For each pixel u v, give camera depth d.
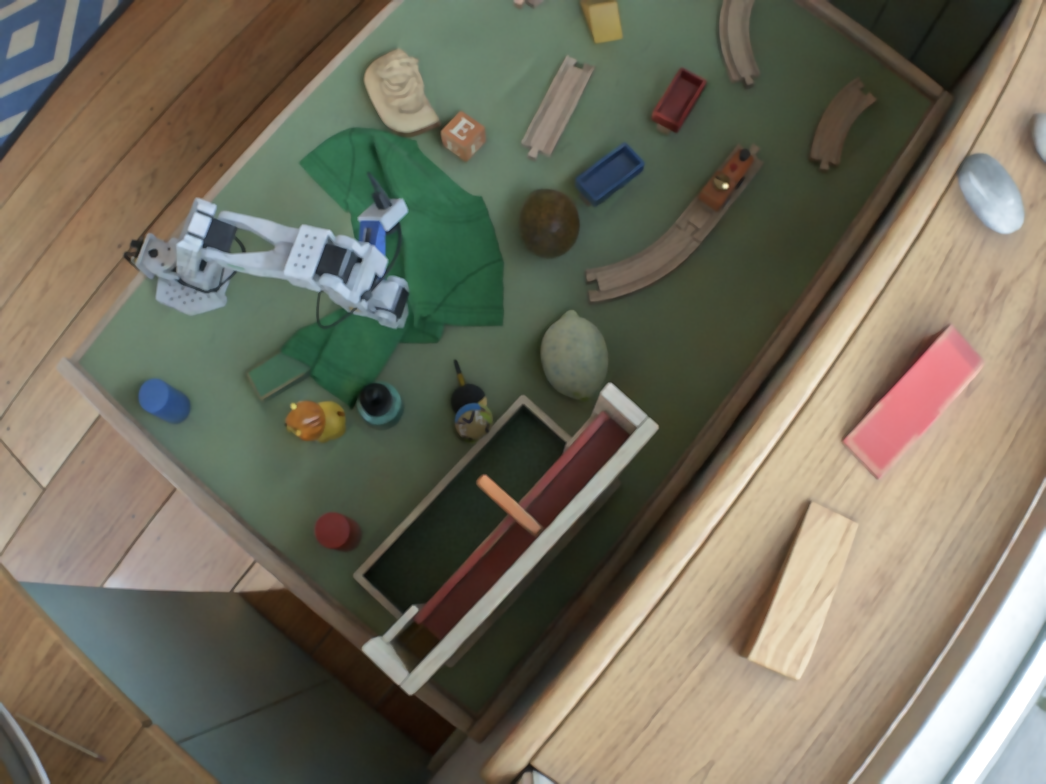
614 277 1.136
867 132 1.191
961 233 0.696
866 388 0.671
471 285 1.143
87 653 0.828
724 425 1.093
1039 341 0.678
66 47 1.851
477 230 1.157
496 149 1.183
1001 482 0.656
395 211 0.949
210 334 1.136
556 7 1.228
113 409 1.099
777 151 1.184
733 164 1.098
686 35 1.219
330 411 1.063
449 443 1.108
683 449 1.106
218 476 1.101
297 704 1.254
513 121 1.191
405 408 1.117
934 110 1.180
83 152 1.799
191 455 1.106
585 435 0.765
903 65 1.194
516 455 1.097
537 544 0.719
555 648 1.043
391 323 0.967
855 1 1.463
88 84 1.833
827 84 1.205
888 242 0.695
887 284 0.689
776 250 1.156
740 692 0.628
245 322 1.139
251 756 0.928
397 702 1.583
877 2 1.423
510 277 1.149
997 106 0.721
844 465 0.659
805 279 1.148
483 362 1.128
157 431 1.112
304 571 1.078
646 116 1.193
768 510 0.653
